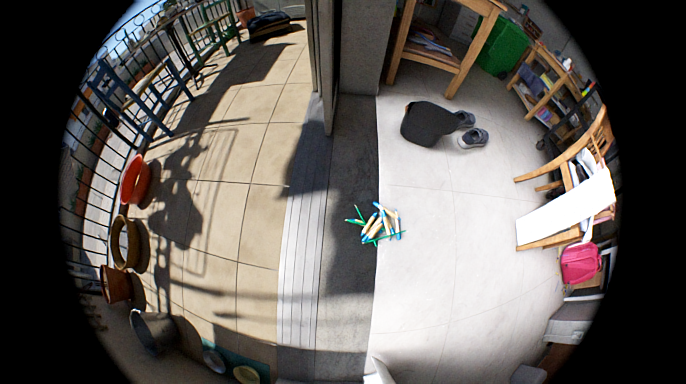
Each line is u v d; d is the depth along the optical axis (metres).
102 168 0.734
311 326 0.533
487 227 0.666
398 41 0.630
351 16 0.449
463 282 0.588
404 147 0.780
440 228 0.665
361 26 0.493
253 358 0.460
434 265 0.616
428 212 0.686
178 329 0.444
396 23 0.864
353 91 0.870
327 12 0.260
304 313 0.549
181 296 0.516
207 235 0.625
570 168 0.296
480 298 0.556
